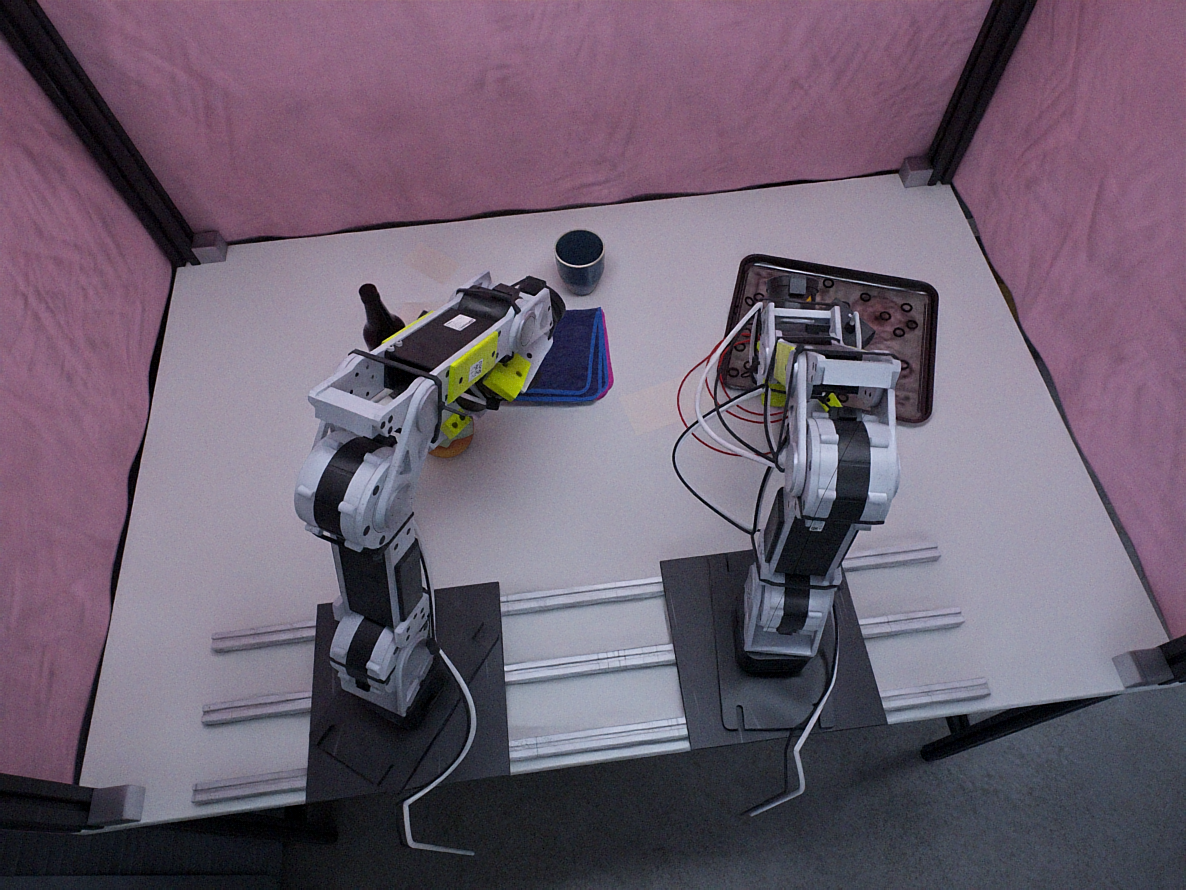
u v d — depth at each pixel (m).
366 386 0.660
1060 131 1.052
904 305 1.217
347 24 1.023
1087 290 1.043
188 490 1.090
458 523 1.055
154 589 1.021
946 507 1.050
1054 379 1.139
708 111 1.202
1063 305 1.093
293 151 1.172
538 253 1.288
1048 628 0.968
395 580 0.709
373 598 0.740
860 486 0.596
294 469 1.102
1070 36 1.020
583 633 0.978
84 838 1.005
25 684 0.853
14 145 0.943
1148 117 0.906
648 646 0.949
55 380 0.962
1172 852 1.562
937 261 1.259
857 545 1.027
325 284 1.266
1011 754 1.655
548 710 0.934
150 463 1.112
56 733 0.895
